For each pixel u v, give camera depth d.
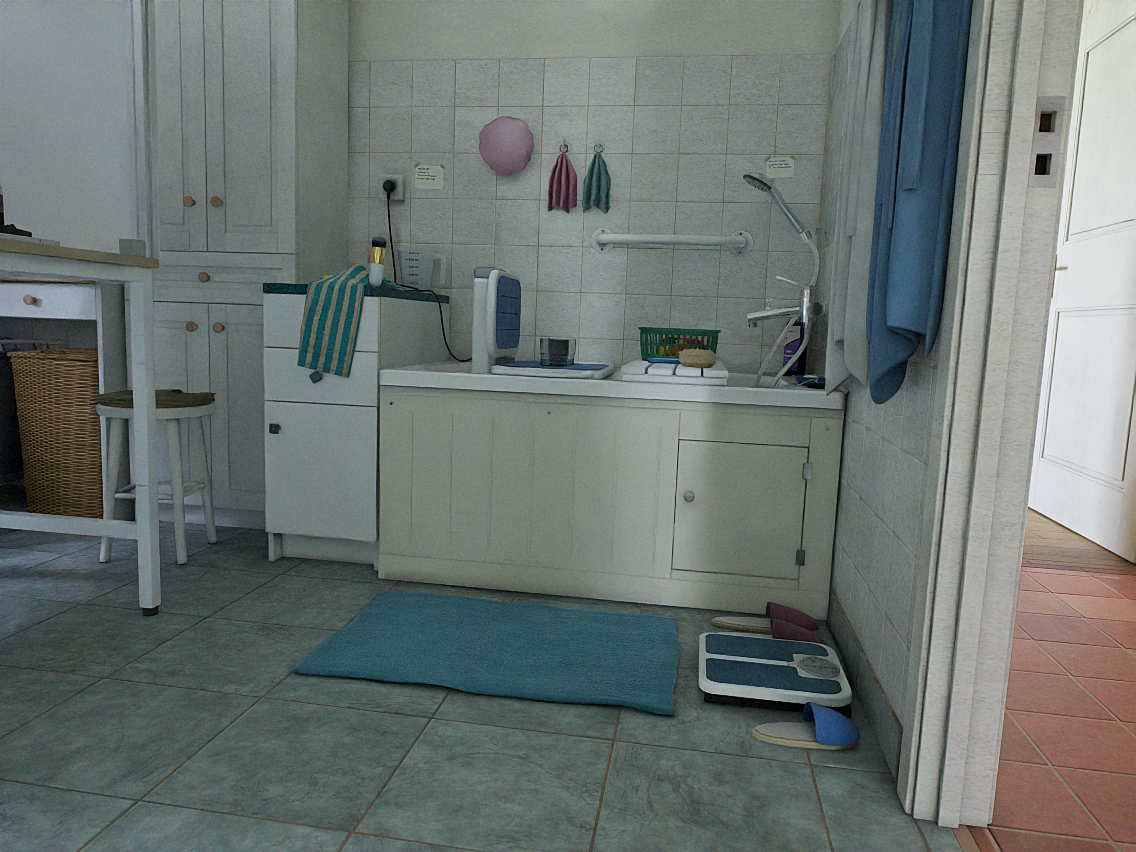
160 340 2.547
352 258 2.796
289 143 2.396
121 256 1.674
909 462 1.337
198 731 1.358
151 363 1.802
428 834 1.110
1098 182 2.997
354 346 2.163
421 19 2.667
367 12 2.694
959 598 1.142
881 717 1.390
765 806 1.206
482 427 2.083
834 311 1.792
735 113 2.530
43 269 1.487
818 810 1.201
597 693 1.528
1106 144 2.952
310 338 2.145
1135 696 1.633
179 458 2.226
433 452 2.113
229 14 2.383
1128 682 1.703
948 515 1.131
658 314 2.644
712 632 1.893
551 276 2.688
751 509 1.991
